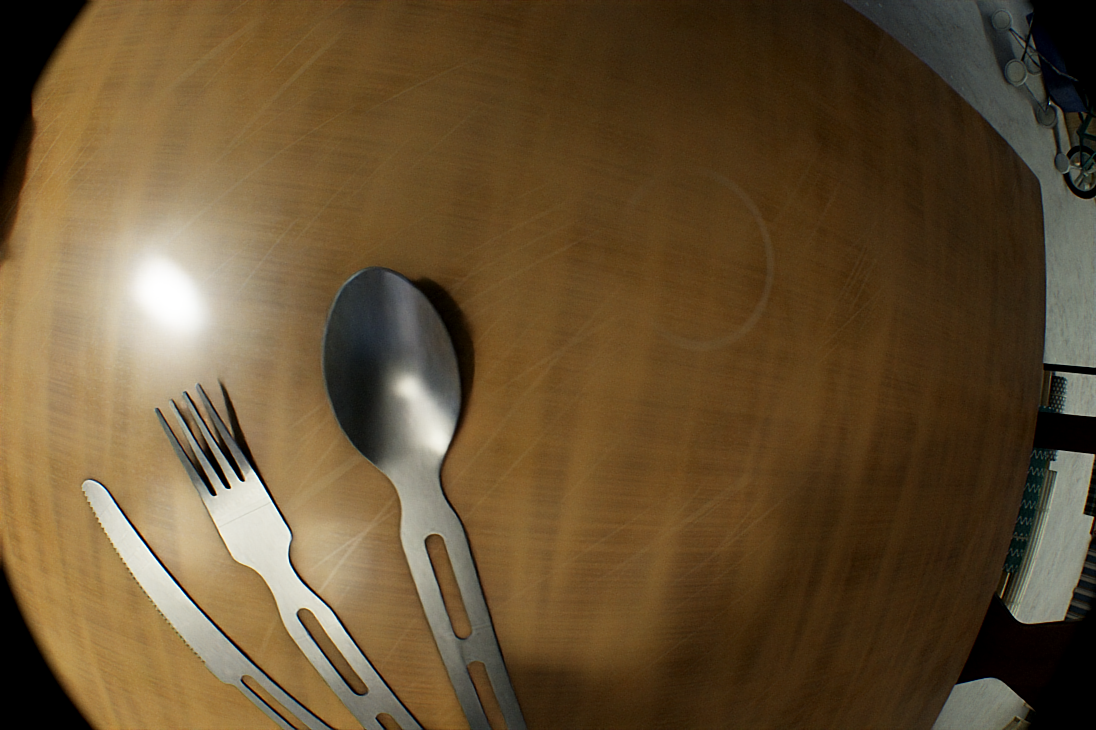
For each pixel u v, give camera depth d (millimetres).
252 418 152
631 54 180
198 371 146
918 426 233
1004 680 265
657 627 196
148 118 132
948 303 237
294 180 151
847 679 236
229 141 143
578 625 186
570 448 181
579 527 184
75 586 129
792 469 208
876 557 231
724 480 199
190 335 144
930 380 234
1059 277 1616
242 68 142
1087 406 1852
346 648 162
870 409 220
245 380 151
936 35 1293
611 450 185
